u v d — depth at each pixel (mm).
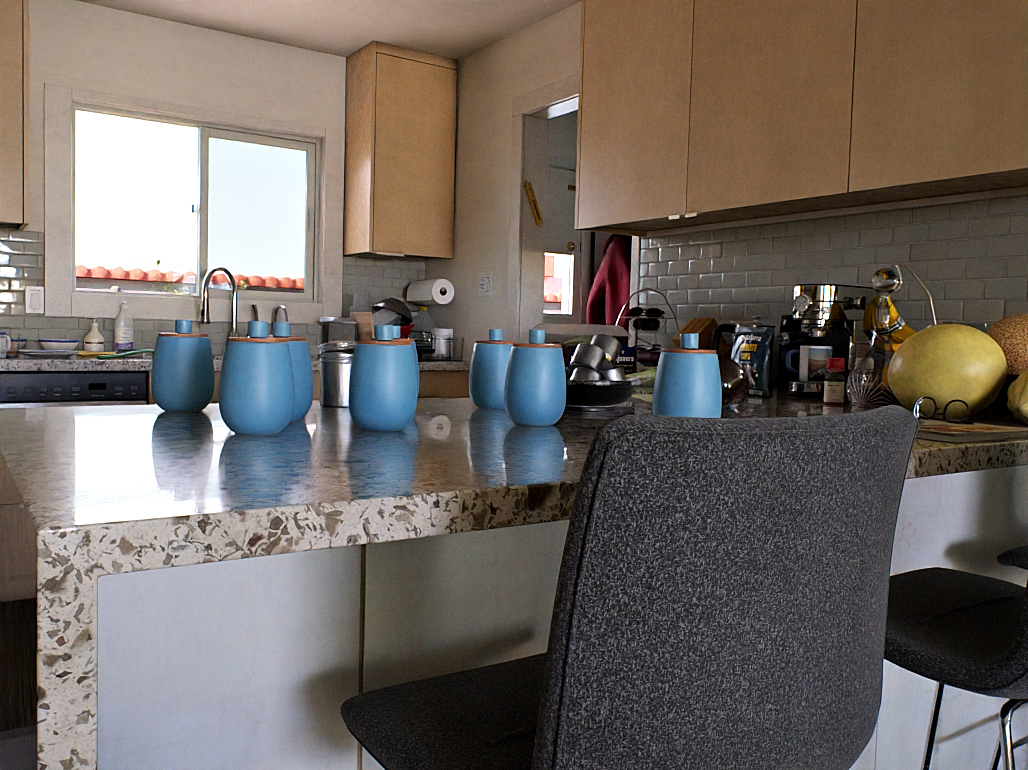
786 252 2711
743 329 2303
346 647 1089
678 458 614
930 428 1467
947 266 2278
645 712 639
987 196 2199
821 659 731
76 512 670
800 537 687
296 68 4275
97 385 3308
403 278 4656
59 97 3703
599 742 632
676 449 612
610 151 2917
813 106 2243
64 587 625
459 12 3742
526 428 1347
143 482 803
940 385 1664
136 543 651
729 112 2480
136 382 3384
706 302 2991
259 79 4179
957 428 1481
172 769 980
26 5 3347
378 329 1259
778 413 1751
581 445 1159
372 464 947
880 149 2085
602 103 2951
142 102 3884
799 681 716
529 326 3994
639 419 614
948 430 1440
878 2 2087
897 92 2047
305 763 1068
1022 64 1812
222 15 3859
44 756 625
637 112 2804
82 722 638
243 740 1023
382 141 4194
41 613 618
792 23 2296
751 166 2414
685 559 633
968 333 1674
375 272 4563
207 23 3967
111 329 3877
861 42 2126
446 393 4152
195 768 994
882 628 813
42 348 3732
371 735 860
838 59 2180
